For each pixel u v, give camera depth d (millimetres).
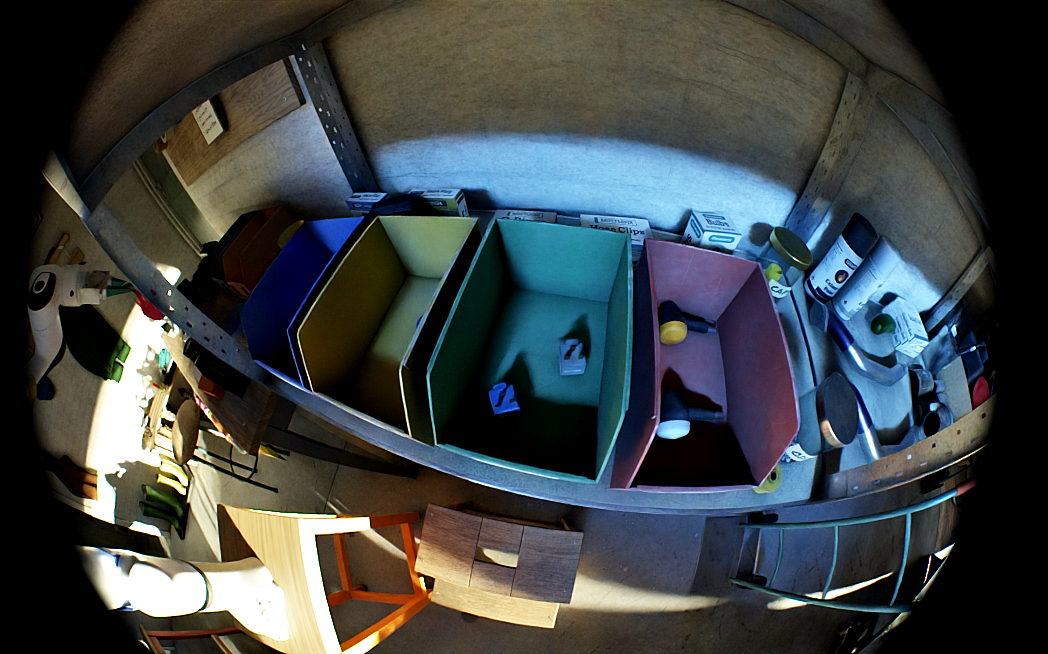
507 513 967
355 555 859
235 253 536
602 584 753
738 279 267
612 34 221
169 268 986
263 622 186
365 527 601
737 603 530
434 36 262
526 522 802
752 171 300
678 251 267
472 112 370
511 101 343
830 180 212
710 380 296
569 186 450
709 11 140
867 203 193
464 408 300
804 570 469
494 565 542
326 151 466
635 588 716
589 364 329
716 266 265
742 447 219
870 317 283
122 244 90
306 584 303
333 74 312
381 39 263
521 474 273
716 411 274
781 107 194
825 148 187
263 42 155
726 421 264
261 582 257
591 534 882
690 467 246
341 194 574
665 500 235
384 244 368
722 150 299
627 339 209
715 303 312
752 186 319
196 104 126
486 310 326
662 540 814
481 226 494
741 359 260
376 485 1052
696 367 308
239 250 548
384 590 771
